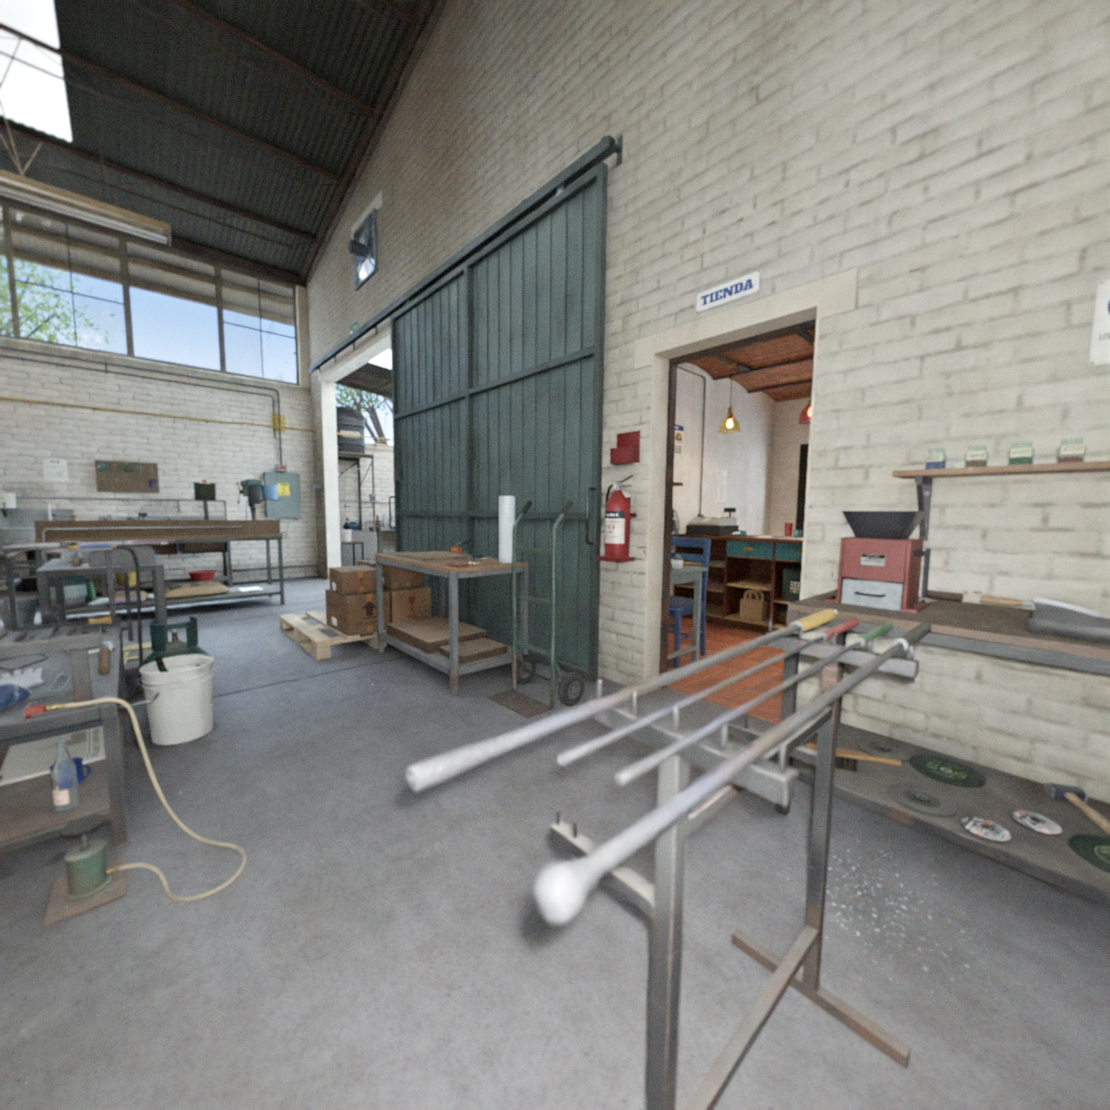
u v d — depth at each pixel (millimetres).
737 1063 838
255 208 6333
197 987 1136
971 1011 1097
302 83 4922
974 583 1801
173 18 4263
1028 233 1646
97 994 1118
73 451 6120
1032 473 1626
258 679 3194
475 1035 1038
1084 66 1529
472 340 4046
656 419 2877
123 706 1553
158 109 4992
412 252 4983
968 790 1635
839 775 1722
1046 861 1302
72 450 6110
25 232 6124
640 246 2851
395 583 4073
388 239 5405
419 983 1151
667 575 3032
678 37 2586
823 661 905
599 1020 1071
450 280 4203
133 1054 996
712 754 582
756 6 2271
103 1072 964
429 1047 1014
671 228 2681
